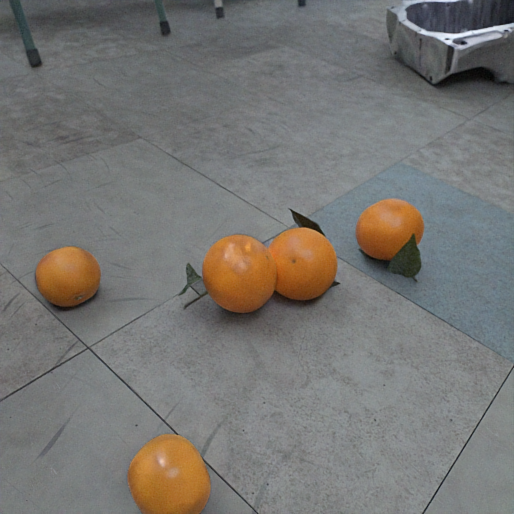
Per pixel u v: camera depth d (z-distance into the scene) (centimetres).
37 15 122.0
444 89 119.7
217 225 66.0
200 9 145.2
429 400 48.6
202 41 123.5
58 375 45.3
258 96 101.8
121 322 51.0
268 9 155.7
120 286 54.9
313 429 44.4
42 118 82.1
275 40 132.2
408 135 96.5
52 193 66.5
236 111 94.7
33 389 43.9
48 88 91.1
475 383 51.0
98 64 103.1
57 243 59.0
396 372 50.7
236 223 66.9
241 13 147.9
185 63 110.4
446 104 112.0
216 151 81.6
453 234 71.7
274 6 159.5
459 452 44.7
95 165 73.3
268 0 164.7
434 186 82.0
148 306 53.1
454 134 99.7
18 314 50.1
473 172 87.9
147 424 42.8
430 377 50.8
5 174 68.4
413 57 125.7
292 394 47.0
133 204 67.1
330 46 134.6
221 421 43.8
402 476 42.2
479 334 56.6
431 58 118.0
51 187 67.5
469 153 93.7
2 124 78.8
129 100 91.9
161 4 119.6
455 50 108.5
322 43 135.7
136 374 46.4
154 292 54.9
